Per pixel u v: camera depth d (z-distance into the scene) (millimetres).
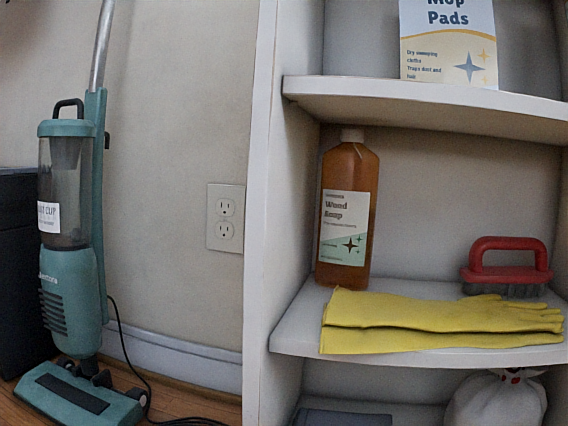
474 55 376
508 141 496
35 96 743
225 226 645
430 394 555
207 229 655
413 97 301
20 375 578
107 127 694
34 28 737
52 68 724
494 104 284
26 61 748
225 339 673
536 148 485
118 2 669
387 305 403
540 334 311
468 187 518
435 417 513
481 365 304
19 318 591
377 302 409
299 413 500
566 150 457
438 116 374
